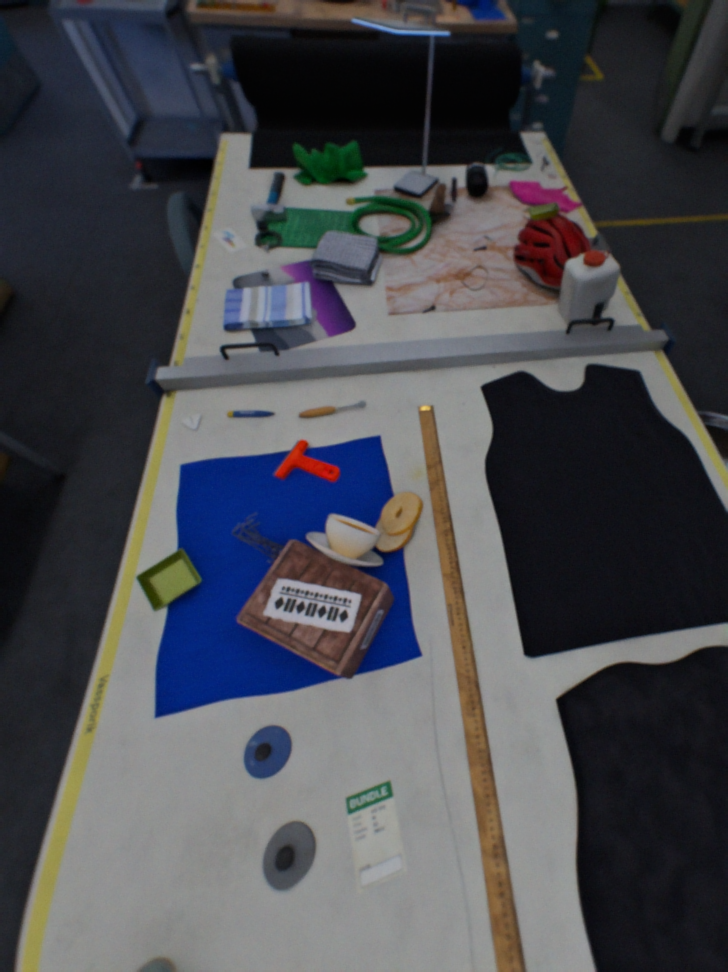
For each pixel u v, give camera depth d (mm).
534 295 1262
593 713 710
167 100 3067
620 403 1056
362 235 1248
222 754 664
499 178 1601
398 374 1080
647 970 568
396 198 1424
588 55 4345
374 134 1707
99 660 722
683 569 845
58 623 1563
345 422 997
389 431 990
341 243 1234
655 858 622
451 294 1245
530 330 1188
